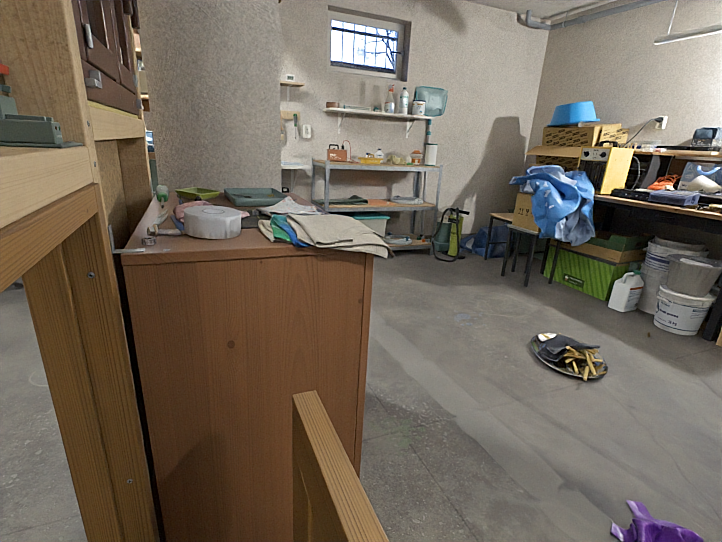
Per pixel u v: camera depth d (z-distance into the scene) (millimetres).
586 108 3413
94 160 514
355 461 890
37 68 446
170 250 596
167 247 611
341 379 797
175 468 715
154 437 679
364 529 409
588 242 3026
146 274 589
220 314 654
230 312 659
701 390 1851
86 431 557
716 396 1810
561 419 1593
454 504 1186
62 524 1060
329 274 709
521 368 1952
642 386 1856
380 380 1787
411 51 3608
